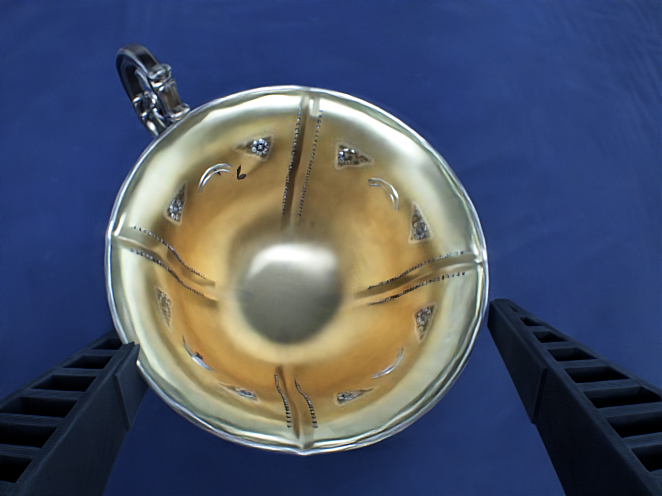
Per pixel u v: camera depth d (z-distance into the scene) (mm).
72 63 221
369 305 164
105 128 214
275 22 252
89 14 232
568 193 255
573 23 304
